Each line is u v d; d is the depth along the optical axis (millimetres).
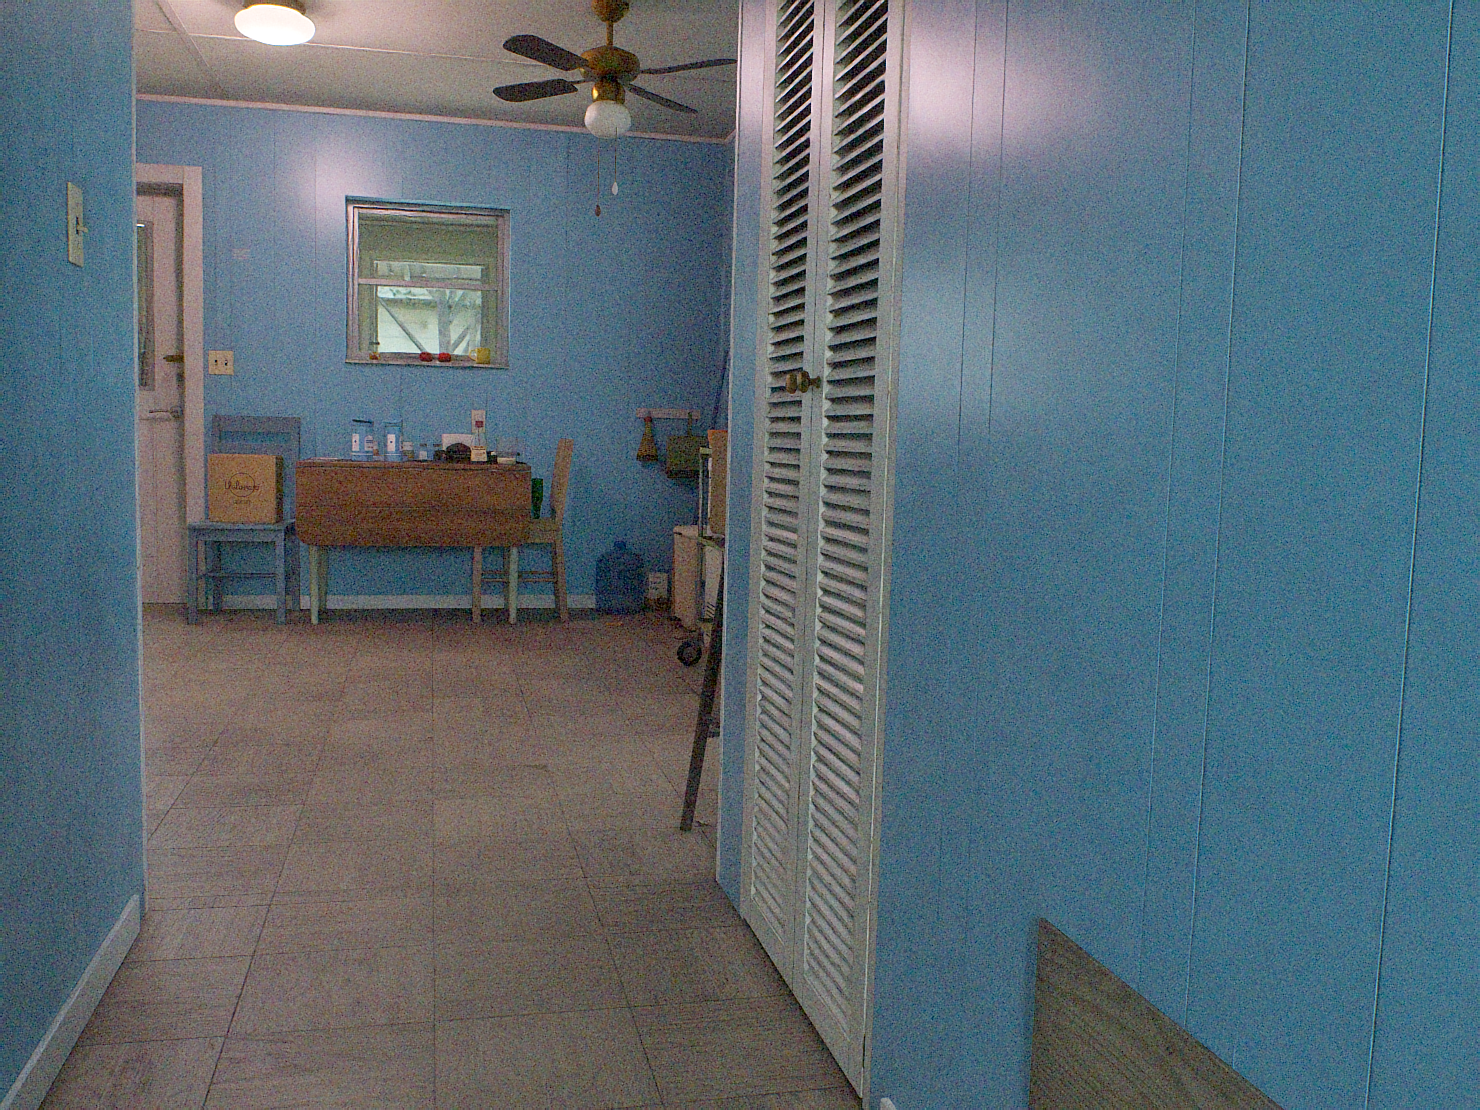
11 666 1609
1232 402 946
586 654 5270
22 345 1645
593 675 4821
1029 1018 1261
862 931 1746
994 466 1348
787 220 2306
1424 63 759
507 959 2211
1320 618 850
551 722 4025
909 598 1587
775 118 2223
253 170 6086
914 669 1569
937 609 1499
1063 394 1201
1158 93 1043
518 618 6221
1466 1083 723
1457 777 733
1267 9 904
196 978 2093
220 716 3971
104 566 2072
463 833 2895
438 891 2527
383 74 5525
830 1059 1886
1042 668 1240
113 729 2133
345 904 2442
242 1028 1925
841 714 1857
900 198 1622
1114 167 1111
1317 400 854
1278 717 892
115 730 2147
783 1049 1913
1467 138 727
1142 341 1067
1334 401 837
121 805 2189
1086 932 1153
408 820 2978
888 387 1658
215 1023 1938
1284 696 886
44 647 1748
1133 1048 1062
